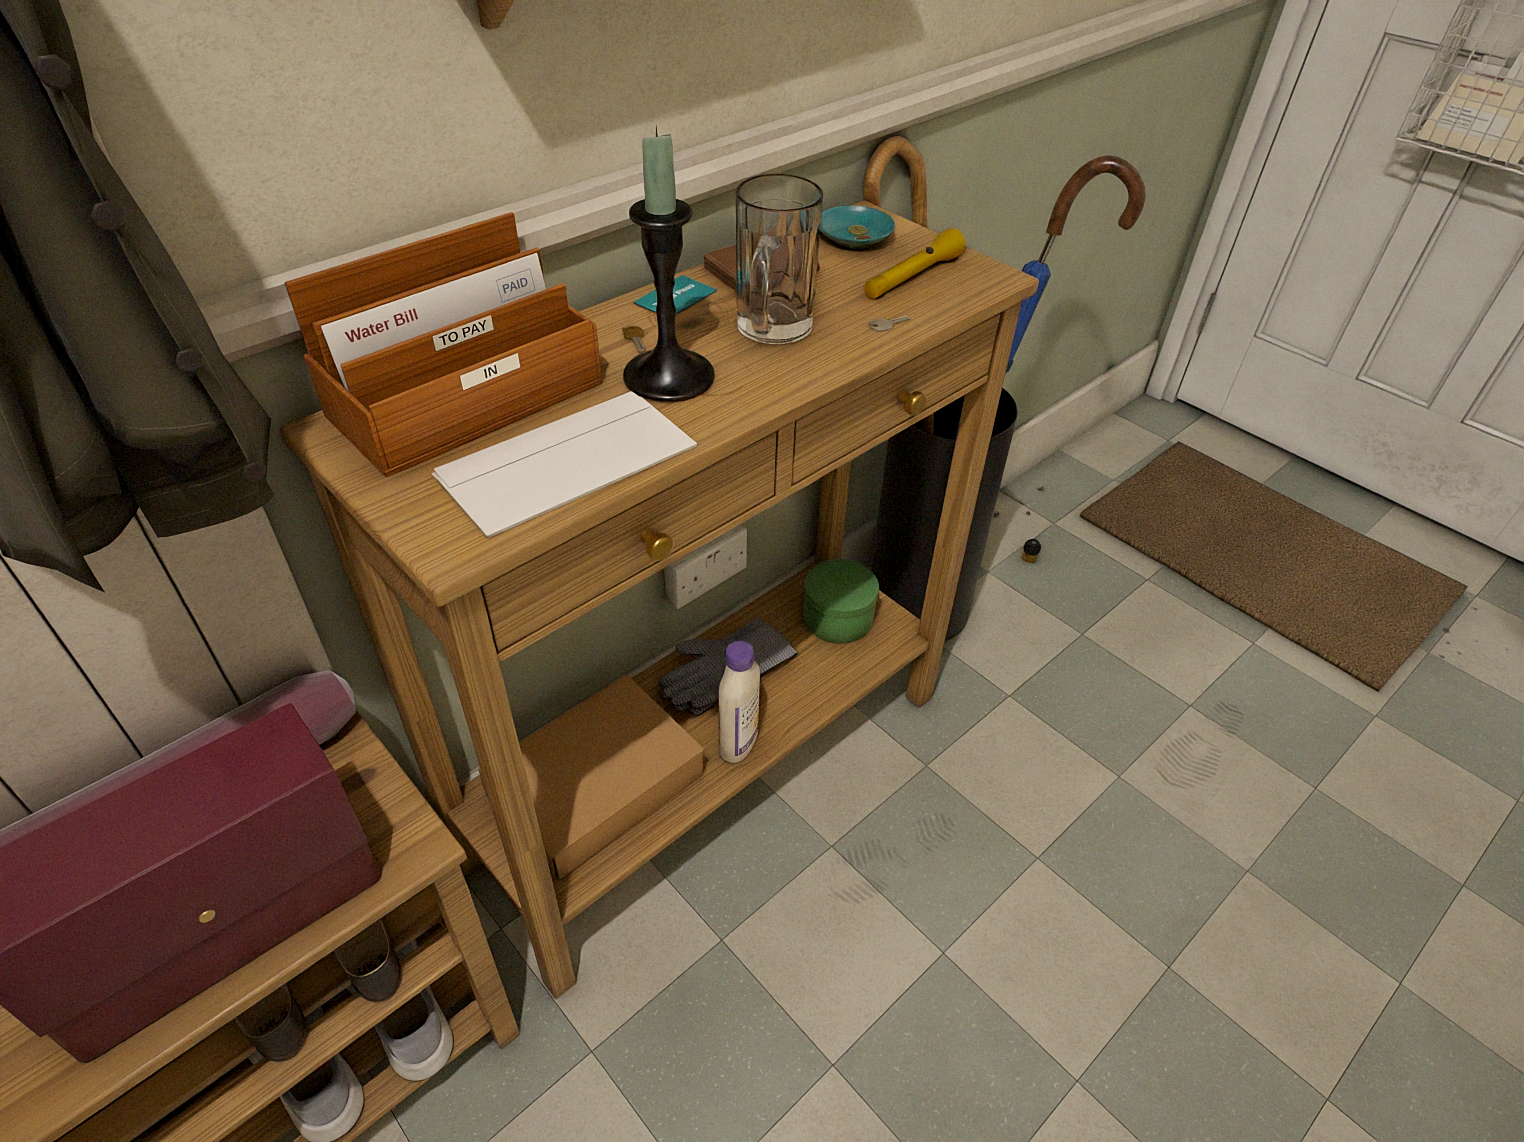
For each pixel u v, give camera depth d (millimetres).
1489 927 1492
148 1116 1019
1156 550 2053
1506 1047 1369
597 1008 1368
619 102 1048
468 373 900
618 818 1338
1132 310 2233
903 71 1318
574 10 962
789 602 1704
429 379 923
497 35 924
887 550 1759
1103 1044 1352
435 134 932
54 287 620
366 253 940
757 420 980
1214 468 2259
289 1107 1180
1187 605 1962
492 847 1353
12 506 689
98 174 616
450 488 887
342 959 1116
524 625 919
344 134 878
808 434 1072
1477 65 1743
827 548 1743
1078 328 2093
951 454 1555
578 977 1398
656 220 892
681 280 1179
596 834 1320
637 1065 1316
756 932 1452
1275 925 1483
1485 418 1992
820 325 1116
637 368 1021
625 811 1341
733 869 1523
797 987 1395
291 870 892
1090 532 2113
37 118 584
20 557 723
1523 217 1803
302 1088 1198
